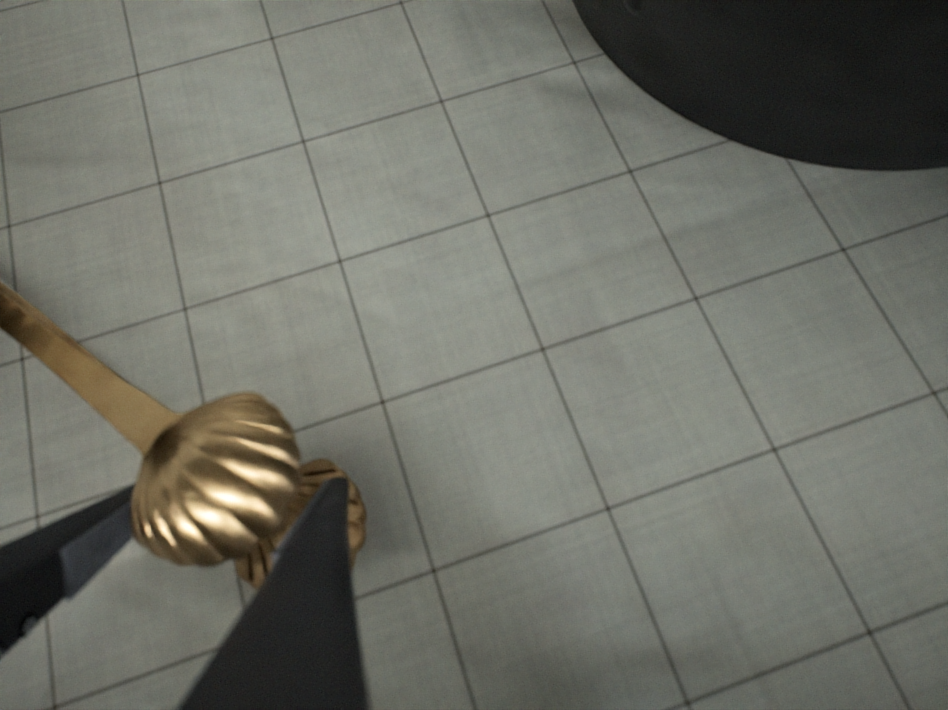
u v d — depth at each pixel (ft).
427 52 0.834
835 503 0.621
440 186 0.762
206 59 0.841
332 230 0.745
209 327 0.706
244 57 0.840
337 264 0.729
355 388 0.677
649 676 0.574
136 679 0.586
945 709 0.559
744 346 0.680
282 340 0.698
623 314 0.697
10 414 0.678
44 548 0.401
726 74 0.684
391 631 0.593
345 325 0.702
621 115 0.790
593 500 0.629
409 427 0.660
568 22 0.845
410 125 0.794
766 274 0.709
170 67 0.838
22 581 0.371
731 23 0.625
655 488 0.631
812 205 0.737
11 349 0.704
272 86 0.822
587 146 0.775
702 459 0.640
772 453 0.640
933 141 0.689
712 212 0.738
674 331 0.688
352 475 0.645
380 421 0.663
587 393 0.667
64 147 0.798
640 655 0.580
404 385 0.676
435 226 0.743
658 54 0.728
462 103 0.804
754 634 0.583
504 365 0.681
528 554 0.613
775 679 0.570
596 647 0.583
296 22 0.859
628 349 0.683
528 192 0.755
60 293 0.727
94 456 0.659
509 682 0.575
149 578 0.616
